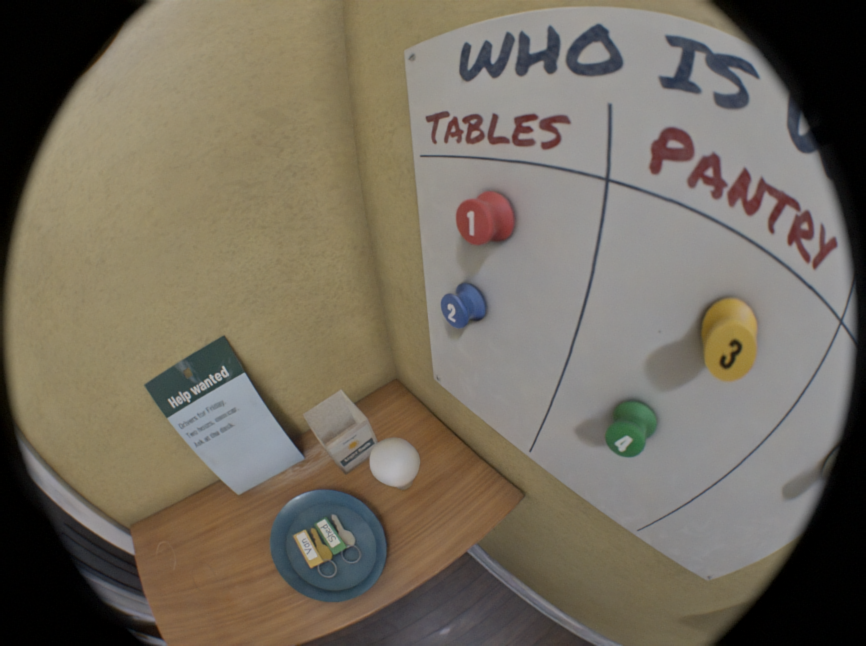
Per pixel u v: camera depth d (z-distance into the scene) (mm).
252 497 305
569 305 152
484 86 118
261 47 134
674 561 120
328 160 258
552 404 199
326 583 216
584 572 274
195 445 254
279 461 342
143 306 179
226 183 198
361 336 407
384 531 283
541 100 101
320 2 128
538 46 80
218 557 209
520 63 94
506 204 151
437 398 398
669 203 80
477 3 83
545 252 150
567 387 180
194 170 167
